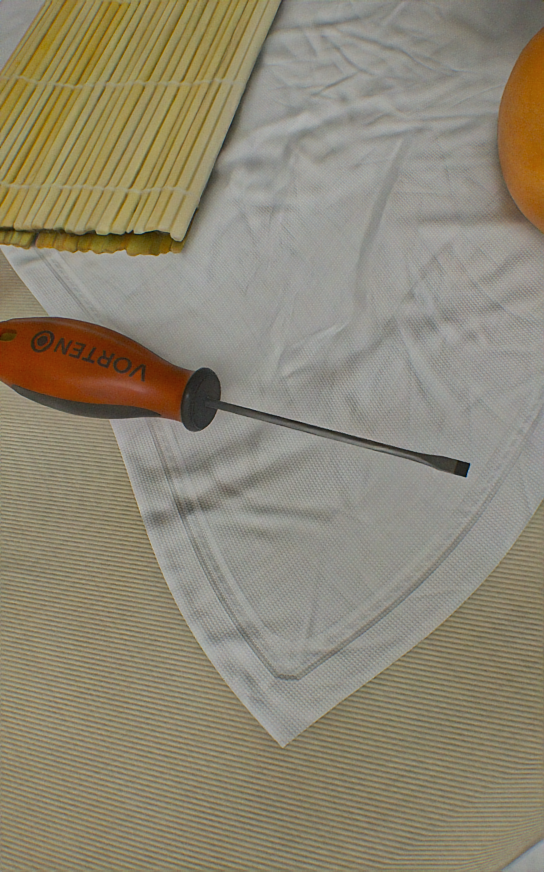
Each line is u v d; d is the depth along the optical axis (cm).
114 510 20.3
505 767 15.5
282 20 27.5
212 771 16.8
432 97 24.0
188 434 20.7
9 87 27.8
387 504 18.3
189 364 21.7
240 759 16.8
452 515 17.9
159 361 19.6
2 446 22.1
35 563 20.1
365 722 16.5
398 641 17.0
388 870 15.2
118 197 23.8
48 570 20.0
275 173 24.2
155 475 20.3
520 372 19.1
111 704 18.0
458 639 16.8
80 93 27.1
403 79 24.7
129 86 26.5
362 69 25.3
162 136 24.8
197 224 24.0
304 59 26.2
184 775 16.9
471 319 20.1
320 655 17.2
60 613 19.3
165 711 17.6
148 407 19.4
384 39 25.8
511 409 18.7
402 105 24.2
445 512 18.0
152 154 24.5
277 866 15.7
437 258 21.3
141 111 25.7
